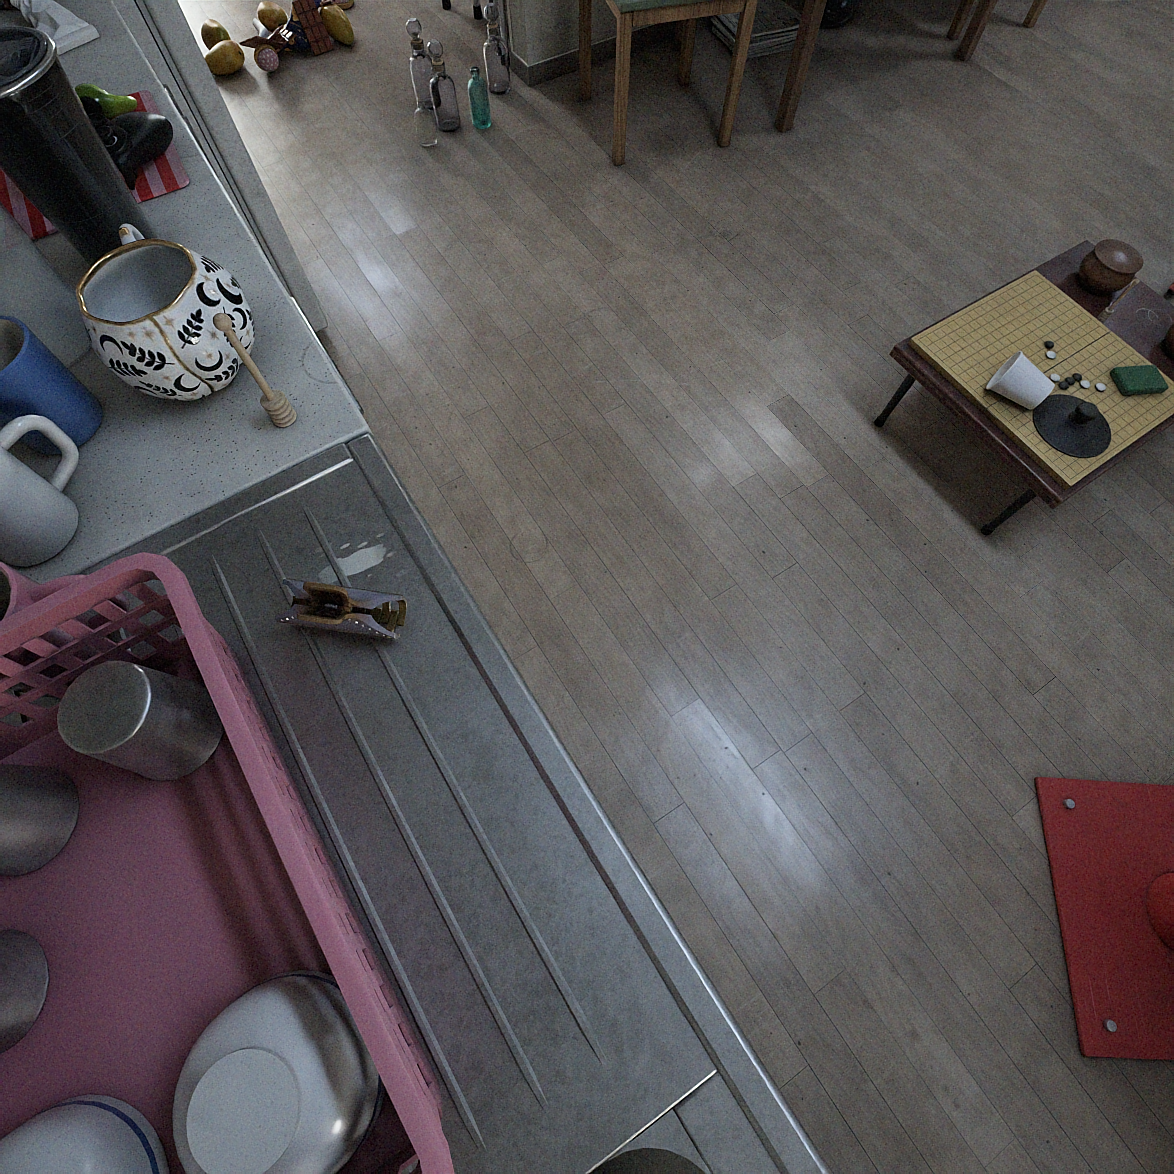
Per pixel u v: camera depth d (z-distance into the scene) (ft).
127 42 2.526
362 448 1.704
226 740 1.390
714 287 5.808
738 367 5.425
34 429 1.463
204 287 1.574
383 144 6.644
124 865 1.285
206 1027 1.081
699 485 4.943
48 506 1.498
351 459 1.693
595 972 1.226
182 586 1.193
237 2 7.871
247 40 6.805
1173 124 6.988
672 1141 1.119
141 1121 1.099
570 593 4.569
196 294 1.558
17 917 1.242
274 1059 1.000
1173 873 3.732
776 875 3.831
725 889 3.799
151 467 1.677
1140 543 4.769
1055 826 3.901
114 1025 1.171
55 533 1.530
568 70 7.165
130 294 1.730
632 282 5.825
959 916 3.740
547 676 4.322
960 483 4.971
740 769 4.083
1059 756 4.122
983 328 4.487
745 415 5.219
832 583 4.615
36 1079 1.133
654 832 3.927
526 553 4.696
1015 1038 3.486
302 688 1.449
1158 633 4.473
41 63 1.464
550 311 5.671
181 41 3.401
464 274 5.855
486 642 1.486
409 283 5.805
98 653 1.319
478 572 4.631
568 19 6.729
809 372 5.410
